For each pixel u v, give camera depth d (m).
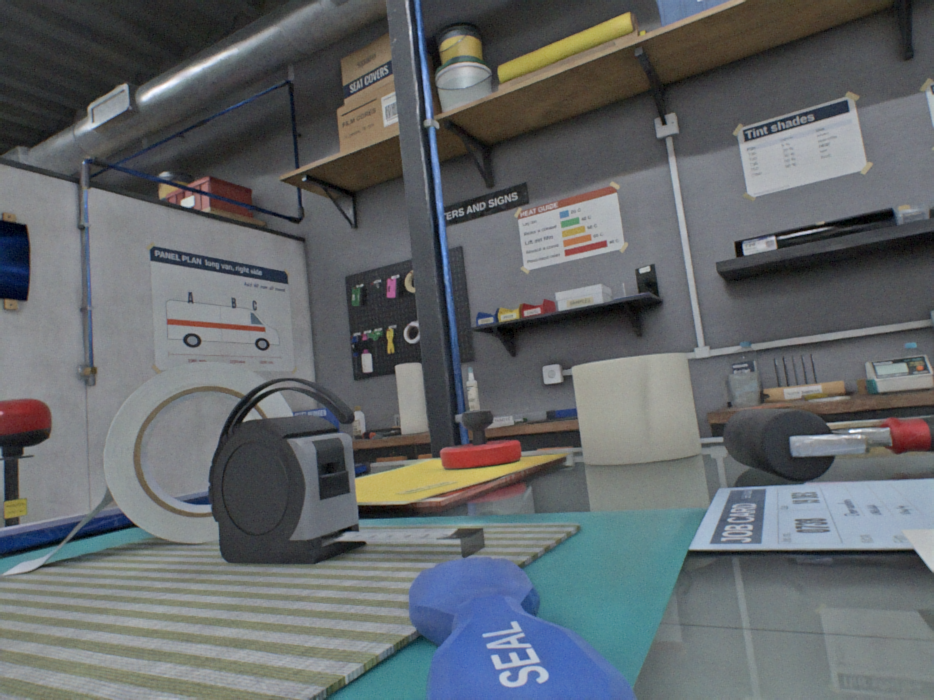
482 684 0.109
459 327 3.133
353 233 3.529
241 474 0.306
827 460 0.366
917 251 2.233
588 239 2.840
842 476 0.441
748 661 0.166
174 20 4.056
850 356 2.316
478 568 0.204
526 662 0.116
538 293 2.948
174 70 3.381
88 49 4.302
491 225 3.093
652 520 0.308
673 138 2.679
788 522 0.268
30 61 4.276
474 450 0.640
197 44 4.273
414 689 0.147
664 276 2.665
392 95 2.974
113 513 0.517
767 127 2.497
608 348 2.768
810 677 0.153
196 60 3.288
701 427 2.558
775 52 2.499
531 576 0.233
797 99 2.451
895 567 0.230
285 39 3.015
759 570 0.244
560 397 2.866
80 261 2.527
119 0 3.773
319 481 0.295
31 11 3.802
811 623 0.187
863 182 2.326
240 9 3.973
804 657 0.165
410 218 1.130
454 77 2.844
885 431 0.403
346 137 3.131
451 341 1.094
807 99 2.433
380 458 2.443
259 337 3.287
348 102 3.148
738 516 0.291
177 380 0.389
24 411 1.929
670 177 2.676
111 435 0.370
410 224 1.129
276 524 0.294
